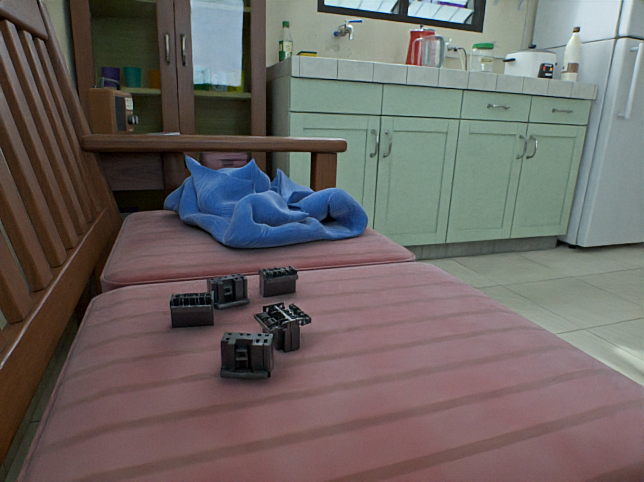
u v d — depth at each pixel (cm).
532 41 251.9
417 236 196.2
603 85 207.1
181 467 26.1
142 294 51.0
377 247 74.3
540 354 40.7
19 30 70.3
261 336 35.8
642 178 223.9
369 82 179.1
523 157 203.6
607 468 28.1
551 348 41.9
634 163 218.7
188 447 27.7
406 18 223.0
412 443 28.9
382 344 41.5
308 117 164.3
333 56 216.2
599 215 220.6
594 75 211.2
